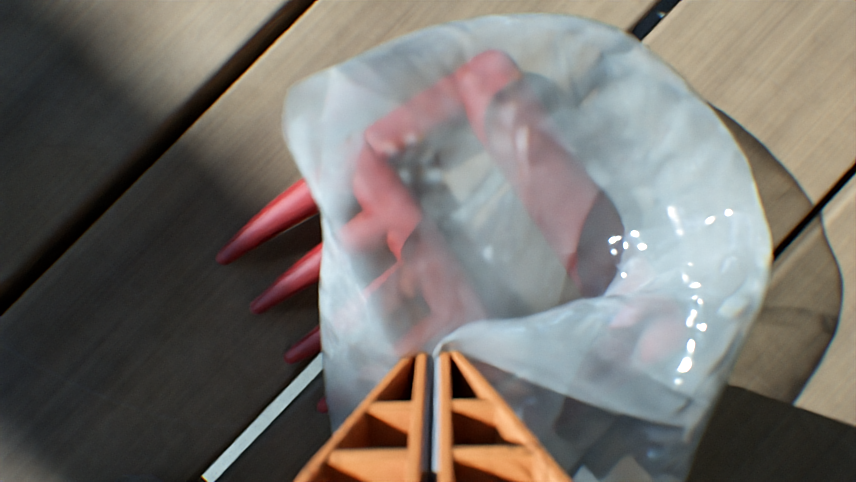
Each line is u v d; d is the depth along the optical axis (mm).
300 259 170
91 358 167
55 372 166
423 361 116
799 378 176
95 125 168
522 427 93
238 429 169
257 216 156
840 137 178
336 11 171
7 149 167
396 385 112
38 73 167
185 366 168
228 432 168
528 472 88
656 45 175
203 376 168
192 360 168
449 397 102
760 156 176
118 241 168
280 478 169
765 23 177
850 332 177
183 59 169
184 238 168
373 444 103
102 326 167
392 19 172
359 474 88
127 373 167
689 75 176
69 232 172
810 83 177
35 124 167
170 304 168
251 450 169
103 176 168
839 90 178
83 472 166
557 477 81
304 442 169
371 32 172
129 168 171
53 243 169
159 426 167
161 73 169
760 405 176
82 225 175
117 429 167
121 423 167
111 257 167
